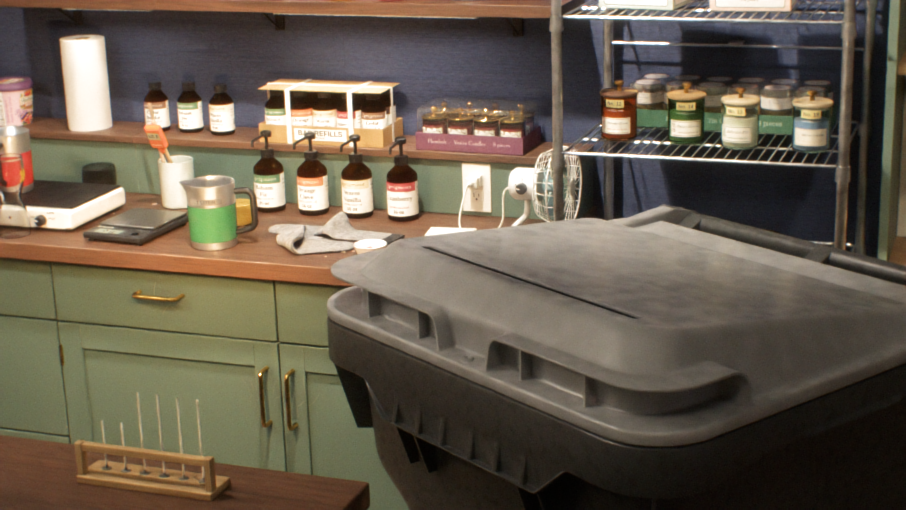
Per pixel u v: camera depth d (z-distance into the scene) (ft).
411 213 12.053
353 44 12.682
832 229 11.777
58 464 7.771
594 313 7.130
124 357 12.072
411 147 12.291
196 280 11.620
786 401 7.021
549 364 7.209
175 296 11.723
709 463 6.789
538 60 12.189
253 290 11.477
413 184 12.007
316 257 11.243
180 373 11.936
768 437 7.007
